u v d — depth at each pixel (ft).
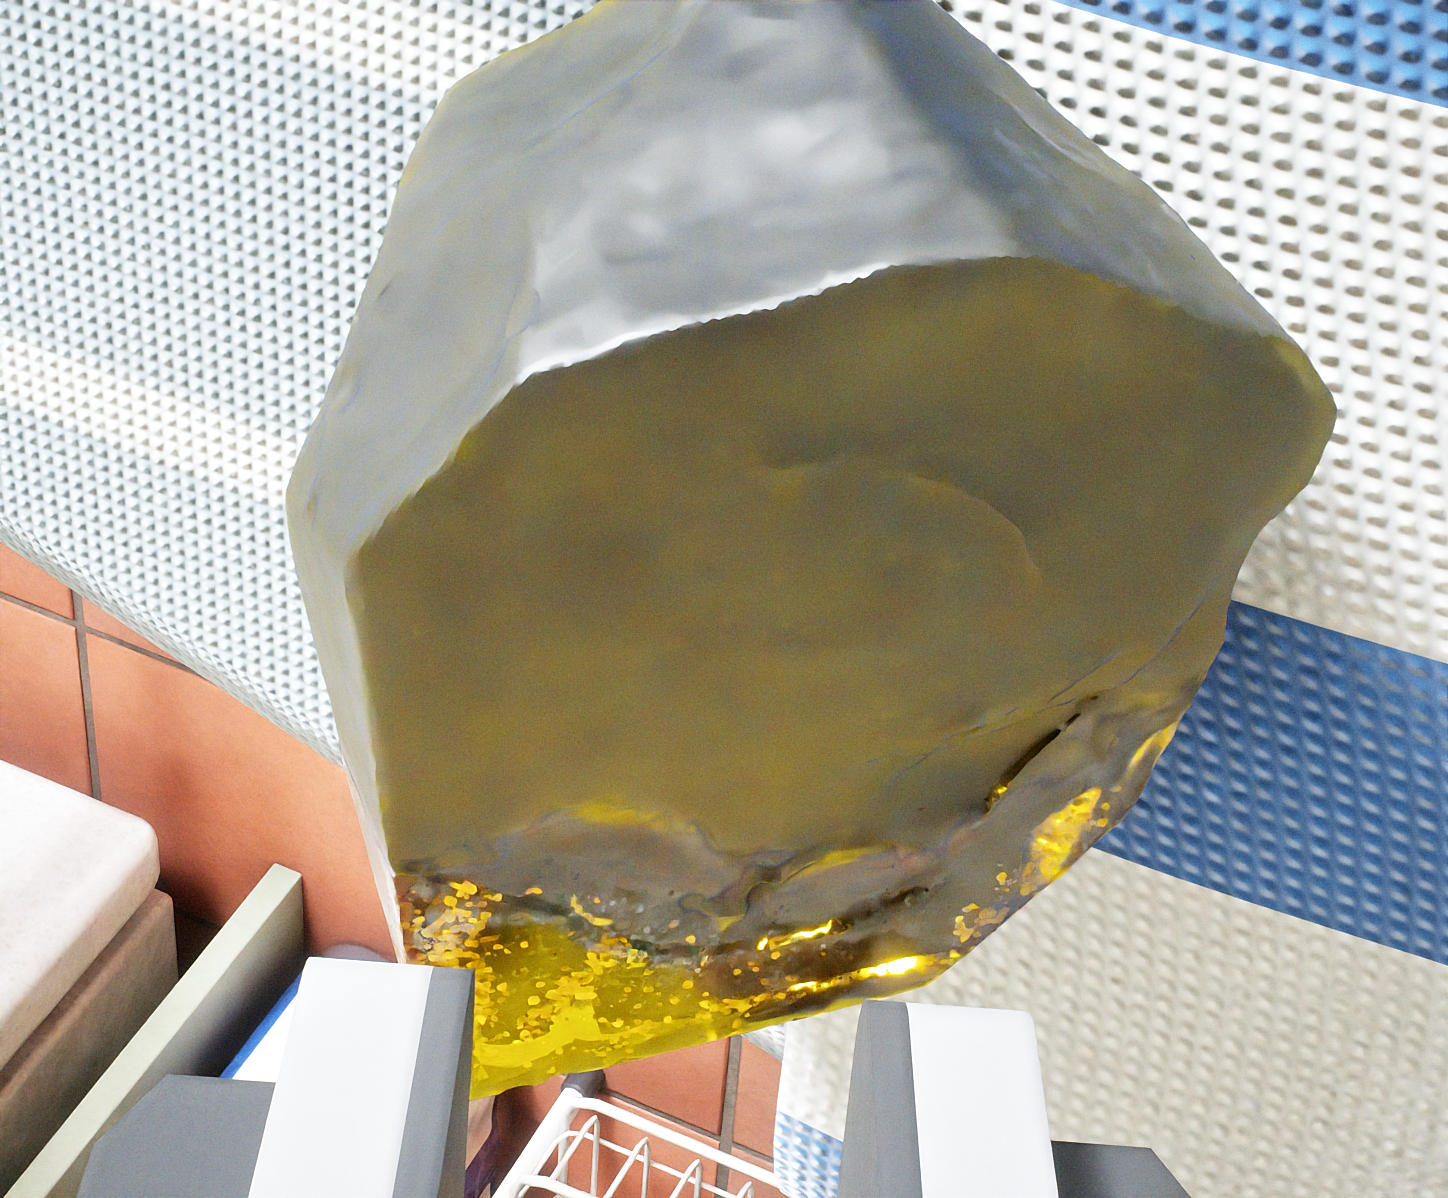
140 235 0.627
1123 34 0.496
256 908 5.650
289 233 0.609
